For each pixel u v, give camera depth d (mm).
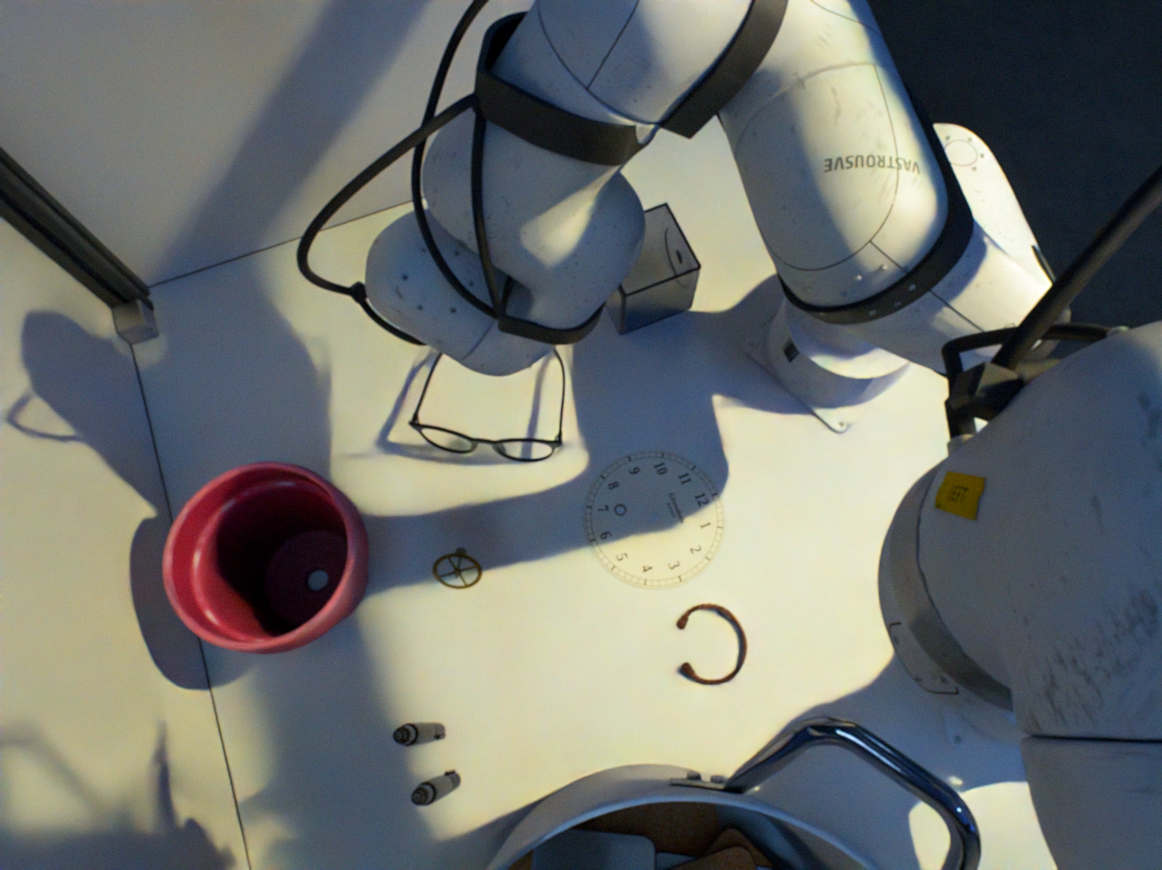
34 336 600
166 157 661
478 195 384
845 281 338
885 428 735
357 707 657
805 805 630
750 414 741
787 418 739
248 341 770
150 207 702
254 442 735
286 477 618
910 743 645
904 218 320
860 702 655
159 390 754
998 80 1776
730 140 376
